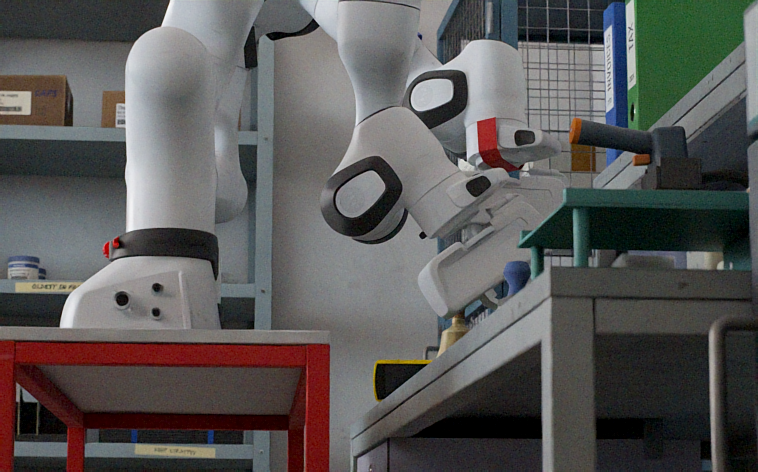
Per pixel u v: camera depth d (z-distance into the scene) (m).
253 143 4.368
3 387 2.162
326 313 4.750
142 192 2.357
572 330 1.667
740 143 3.137
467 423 3.053
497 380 2.059
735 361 2.177
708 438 3.391
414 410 2.563
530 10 4.188
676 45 3.312
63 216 4.718
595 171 3.733
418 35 2.933
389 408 2.840
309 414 2.181
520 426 3.114
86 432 4.445
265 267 4.318
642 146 2.560
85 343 2.179
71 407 2.899
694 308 1.684
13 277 4.311
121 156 4.487
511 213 2.533
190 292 2.318
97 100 4.779
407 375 2.994
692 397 2.614
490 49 2.725
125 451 4.214
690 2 3.330
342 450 4.695
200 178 2.368
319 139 4.826
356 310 4.760
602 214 1.838
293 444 3.134
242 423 3.136
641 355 2.117
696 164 2.534
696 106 2.876
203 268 2.354
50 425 4.436
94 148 4.404
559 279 1.674
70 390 2.753
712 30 3.329
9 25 4.658
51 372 2.510
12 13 4.558
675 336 1.683
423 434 3.289
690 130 2.907
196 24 2.442
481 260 2.492
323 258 4.774
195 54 2.317
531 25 4.302
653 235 1.951
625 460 2.934
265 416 3.140
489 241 2.510
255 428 3.136
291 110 4.831
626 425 3.095
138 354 2.181
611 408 2.782
